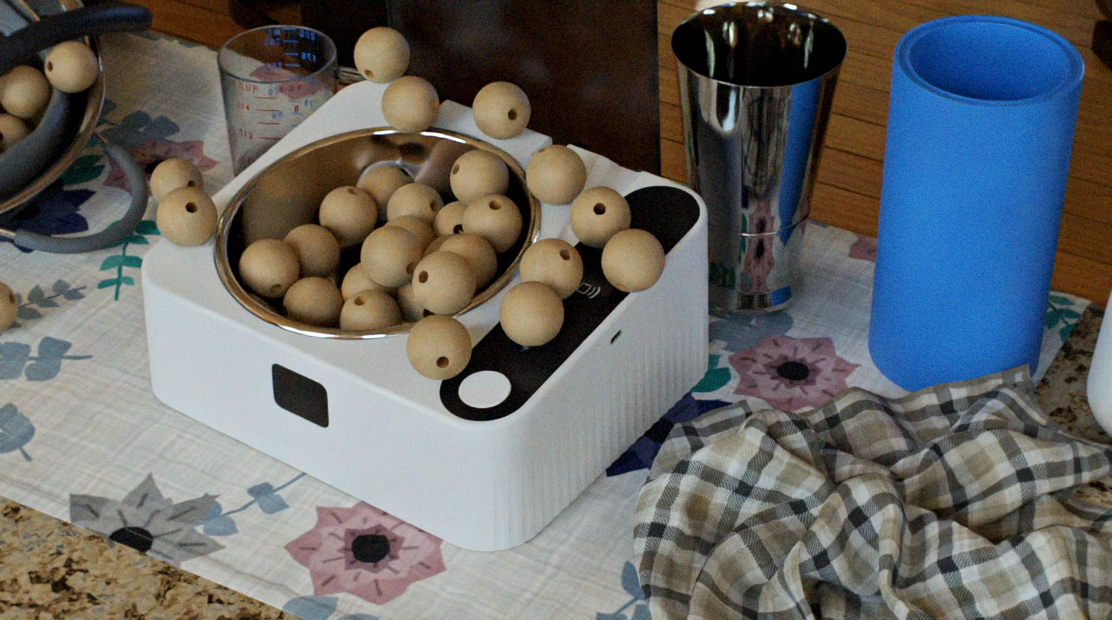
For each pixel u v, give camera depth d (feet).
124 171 4.184
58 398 3.712
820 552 3.209
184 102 4.498
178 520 3.457
